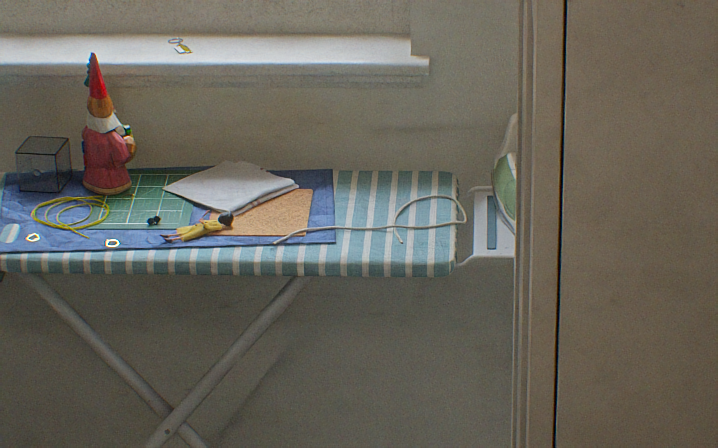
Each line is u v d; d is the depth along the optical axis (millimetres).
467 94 3865
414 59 3819
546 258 1652
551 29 1569
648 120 1594
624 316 1668
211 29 3955
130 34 3957
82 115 3925
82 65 3839
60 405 4204
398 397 4153
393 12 3921
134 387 3914
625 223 1633
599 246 1642
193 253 3597
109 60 3843
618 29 1564
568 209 1630
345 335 4098
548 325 1678
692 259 1643
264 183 3810
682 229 1632
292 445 4215
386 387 4144
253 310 4085
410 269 3561
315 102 3888
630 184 1618
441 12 3799
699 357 1681
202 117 3914
